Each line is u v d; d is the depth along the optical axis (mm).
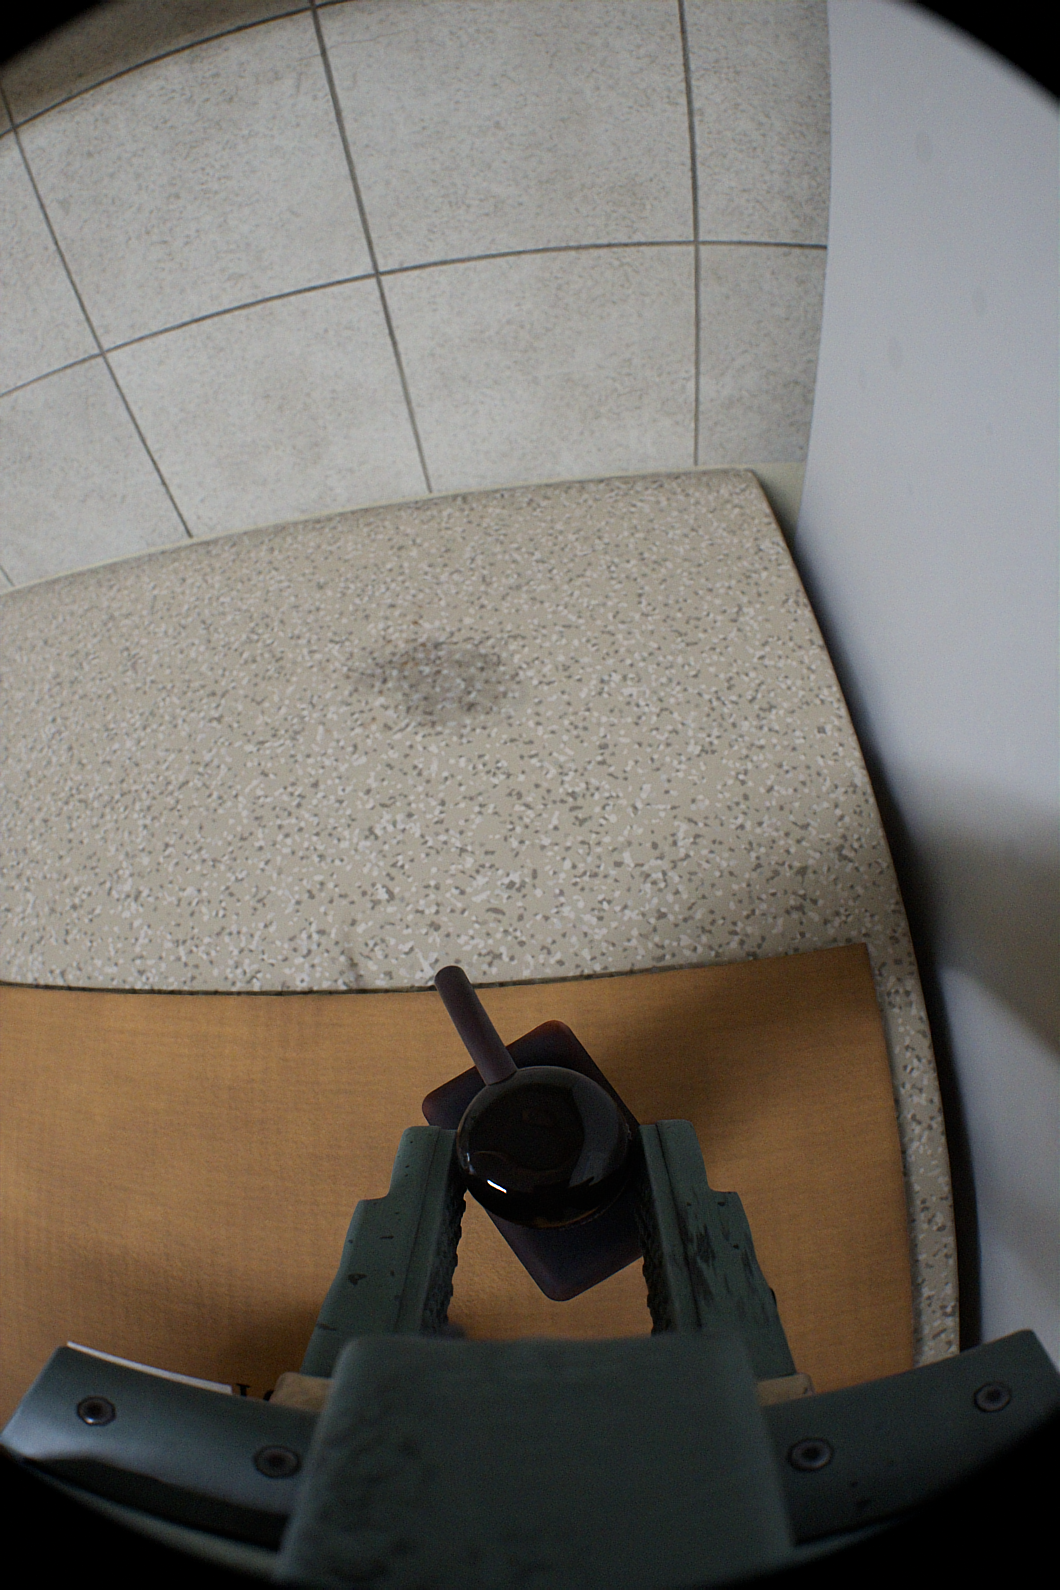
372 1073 255
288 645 377
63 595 435
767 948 267
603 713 331
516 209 286
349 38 204
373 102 234
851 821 289
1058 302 129
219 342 333
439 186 275
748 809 298
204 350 335
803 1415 50
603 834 301
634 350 353
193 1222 228
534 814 309
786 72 214
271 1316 207
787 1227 207
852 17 148
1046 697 182
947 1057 254
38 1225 226
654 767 314
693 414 386
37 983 292
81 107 204
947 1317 178
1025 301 143
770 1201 213
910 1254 195
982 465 195
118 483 398
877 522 290
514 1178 113
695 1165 119
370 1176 235
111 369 334
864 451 287
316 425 384
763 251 300
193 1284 214
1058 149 98
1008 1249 180
